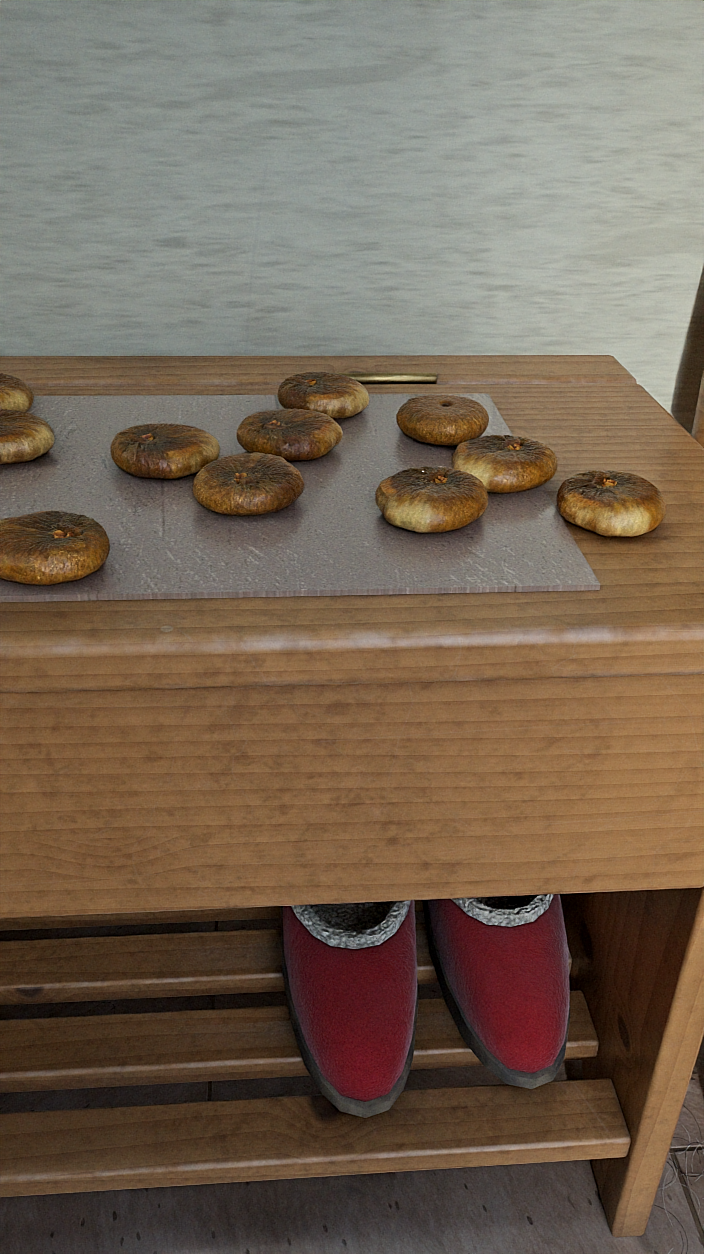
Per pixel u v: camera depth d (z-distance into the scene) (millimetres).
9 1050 637
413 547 433
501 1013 615
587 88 626
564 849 468
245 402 583
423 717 424
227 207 644
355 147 632
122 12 587
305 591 400
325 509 464
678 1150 691
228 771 430
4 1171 572
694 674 423
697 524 465
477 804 450
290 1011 649
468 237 665
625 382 646
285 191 642
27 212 637
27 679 376
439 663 386
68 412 563
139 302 669
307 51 604
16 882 452
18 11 583
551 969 636
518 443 497
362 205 650
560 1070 740
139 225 646
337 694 414
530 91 624
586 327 701
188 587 400
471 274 677
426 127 630
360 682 389
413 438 532
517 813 454
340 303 680
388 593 404
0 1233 634
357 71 611
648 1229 645
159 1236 635
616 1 603
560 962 643
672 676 423
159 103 612
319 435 504
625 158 648
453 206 654
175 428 502
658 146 646
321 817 447
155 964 696
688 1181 672
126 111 613
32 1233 635
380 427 554
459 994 646
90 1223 641
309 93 615
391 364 659
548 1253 631
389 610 394
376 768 435
